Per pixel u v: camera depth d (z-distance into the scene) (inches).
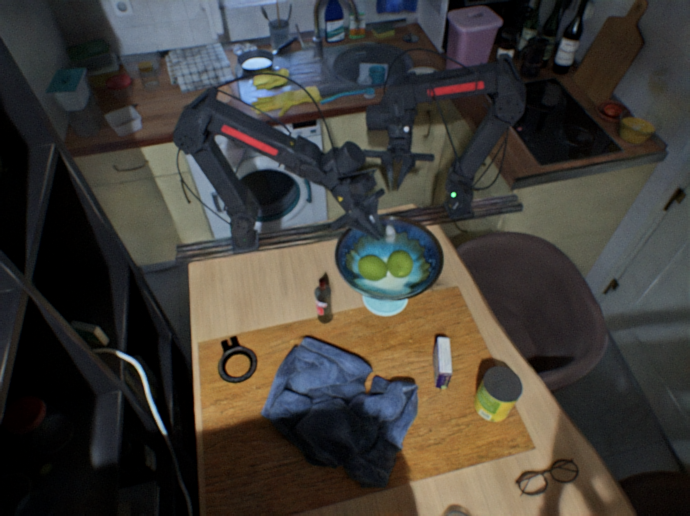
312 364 41.18
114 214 84.14
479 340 43.89
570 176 67.91
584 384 84.49
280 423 38.10
